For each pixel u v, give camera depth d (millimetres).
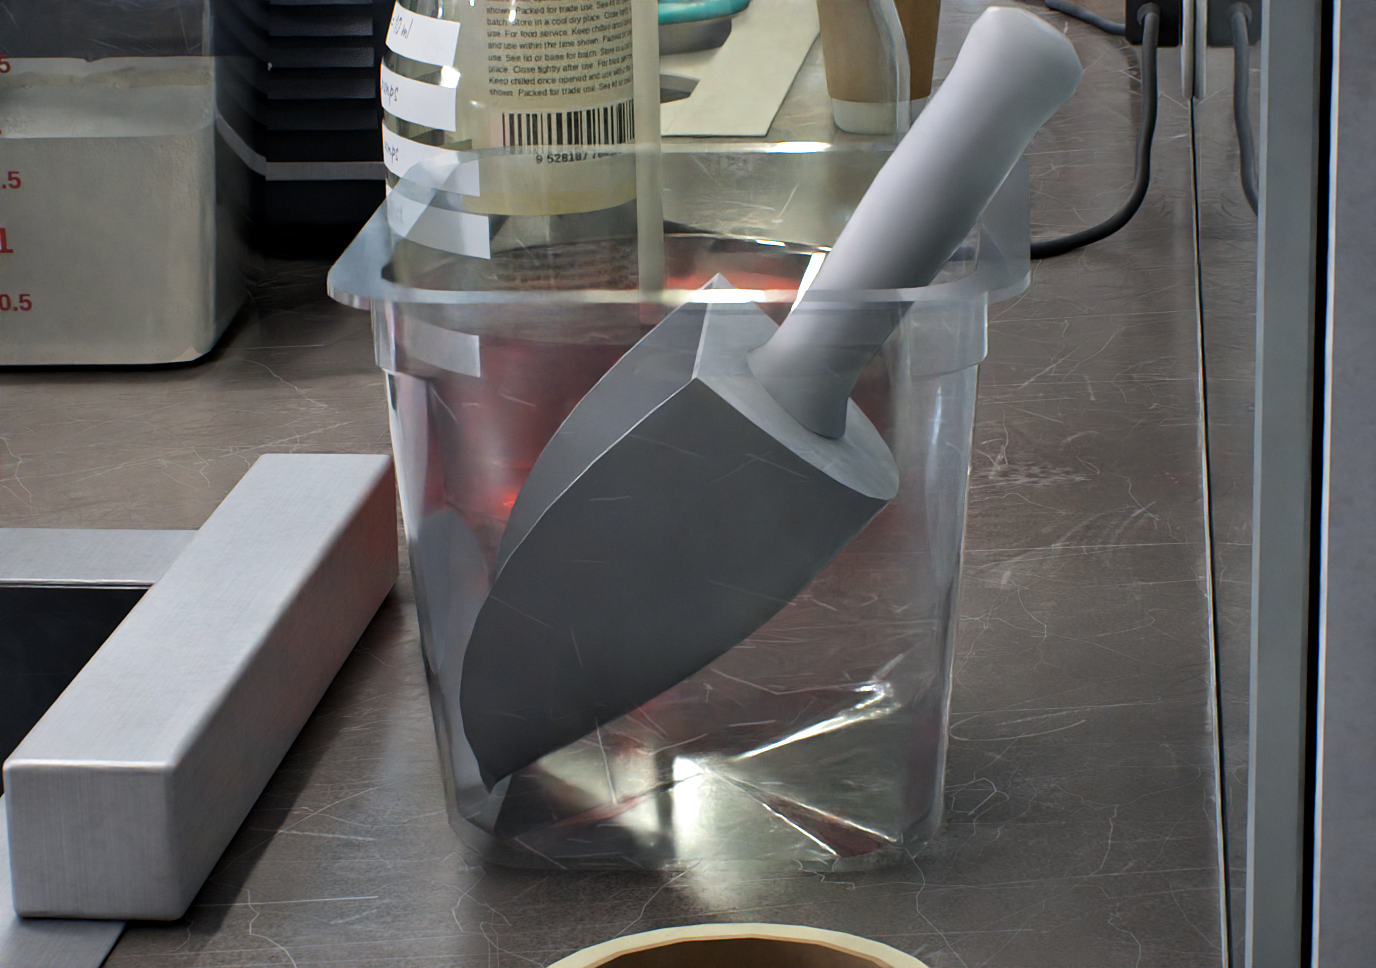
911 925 904
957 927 902
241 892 934
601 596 949
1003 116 928
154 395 1404
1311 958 702
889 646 1104
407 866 948
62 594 1181
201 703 941
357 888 934
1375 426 649
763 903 919
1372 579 656
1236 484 809
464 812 983
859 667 1087
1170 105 1918
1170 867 935
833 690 1068
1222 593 947
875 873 936
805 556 954
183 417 1373
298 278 1586
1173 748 1016
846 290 947
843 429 966
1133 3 1717
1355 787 667
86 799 904
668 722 1046
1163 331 1462
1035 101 926
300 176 1598
